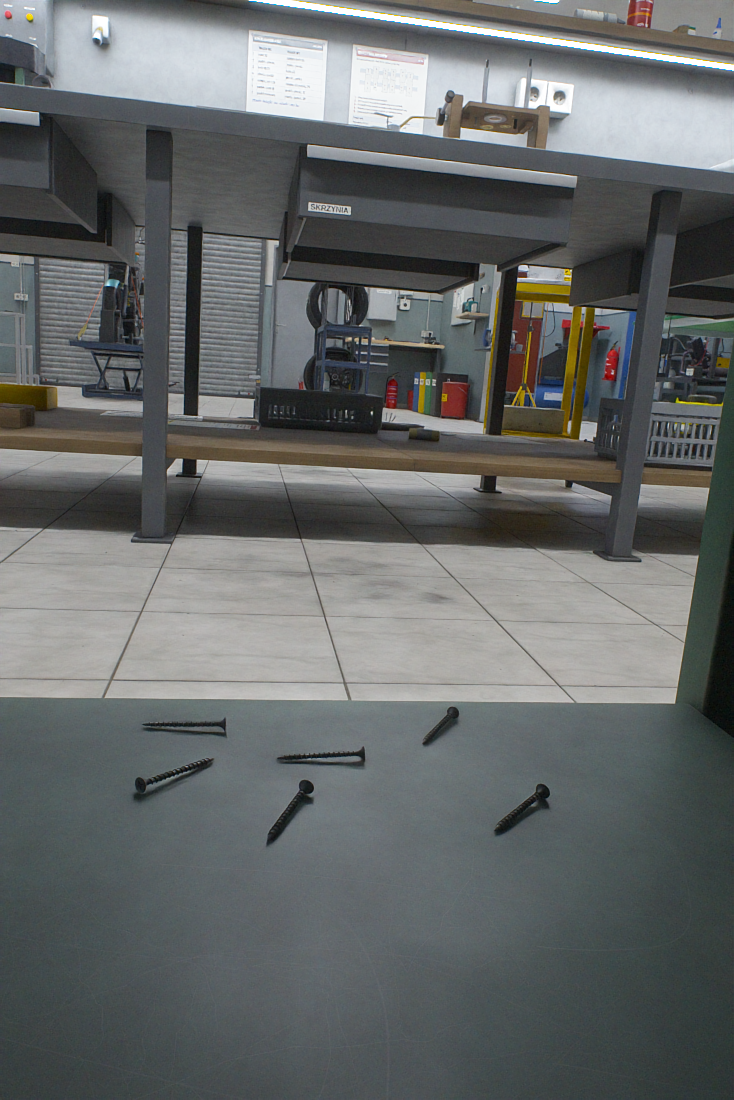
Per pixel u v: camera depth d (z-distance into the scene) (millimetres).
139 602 1364
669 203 1838
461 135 2295
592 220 2209
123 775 433
